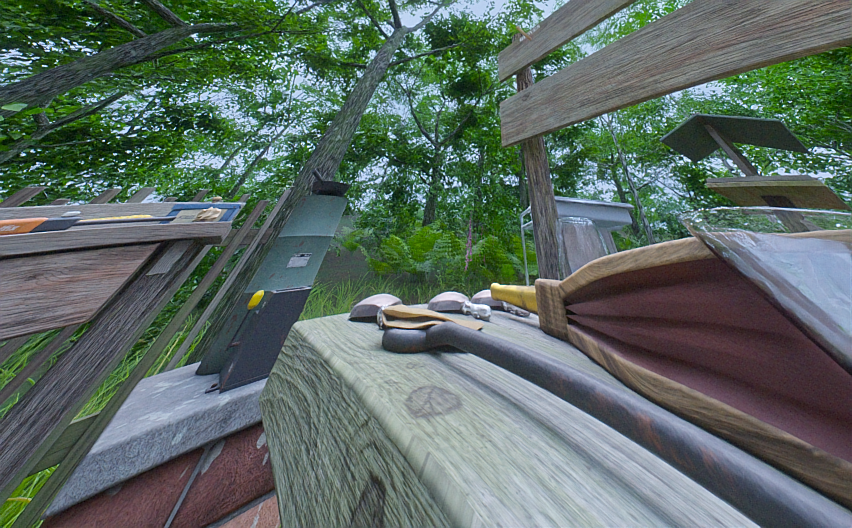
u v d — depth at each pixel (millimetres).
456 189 25926
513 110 746
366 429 145
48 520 701
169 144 12825
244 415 772
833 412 157
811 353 166
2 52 7146
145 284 797
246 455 767
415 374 175
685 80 421
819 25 349
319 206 1243
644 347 197
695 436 104
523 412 144
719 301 178
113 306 771
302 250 1138
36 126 11166
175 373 1005
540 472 111
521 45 891
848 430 153
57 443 1188
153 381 974
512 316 353
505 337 259
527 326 309
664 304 192
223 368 927
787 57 356
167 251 832
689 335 181
